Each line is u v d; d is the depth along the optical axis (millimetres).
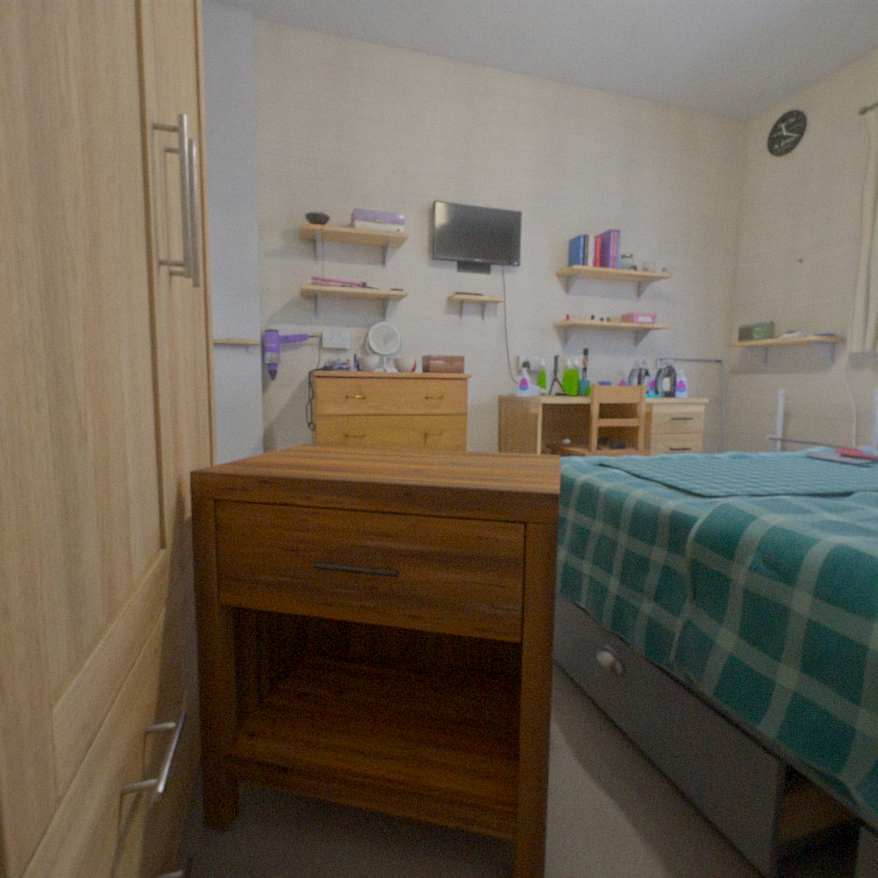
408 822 948
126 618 567
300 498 817
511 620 759
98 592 507
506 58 2891
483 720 1009
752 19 2558
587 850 896
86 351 488
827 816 870
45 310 405
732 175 3554
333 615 827
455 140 2962
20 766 338
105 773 493
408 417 2591
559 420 3307
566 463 1510
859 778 644
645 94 3231
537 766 771
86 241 494
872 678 632
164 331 777
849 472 1412
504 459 1036
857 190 2868
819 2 2440
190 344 1040
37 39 401
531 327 3230
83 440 477
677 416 2961
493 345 3167
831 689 683
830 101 2999
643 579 1085
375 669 1183
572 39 2724
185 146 743
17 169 367
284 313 2789
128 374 619
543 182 3149
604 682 1241
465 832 929
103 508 525
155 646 687
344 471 874
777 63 2904
